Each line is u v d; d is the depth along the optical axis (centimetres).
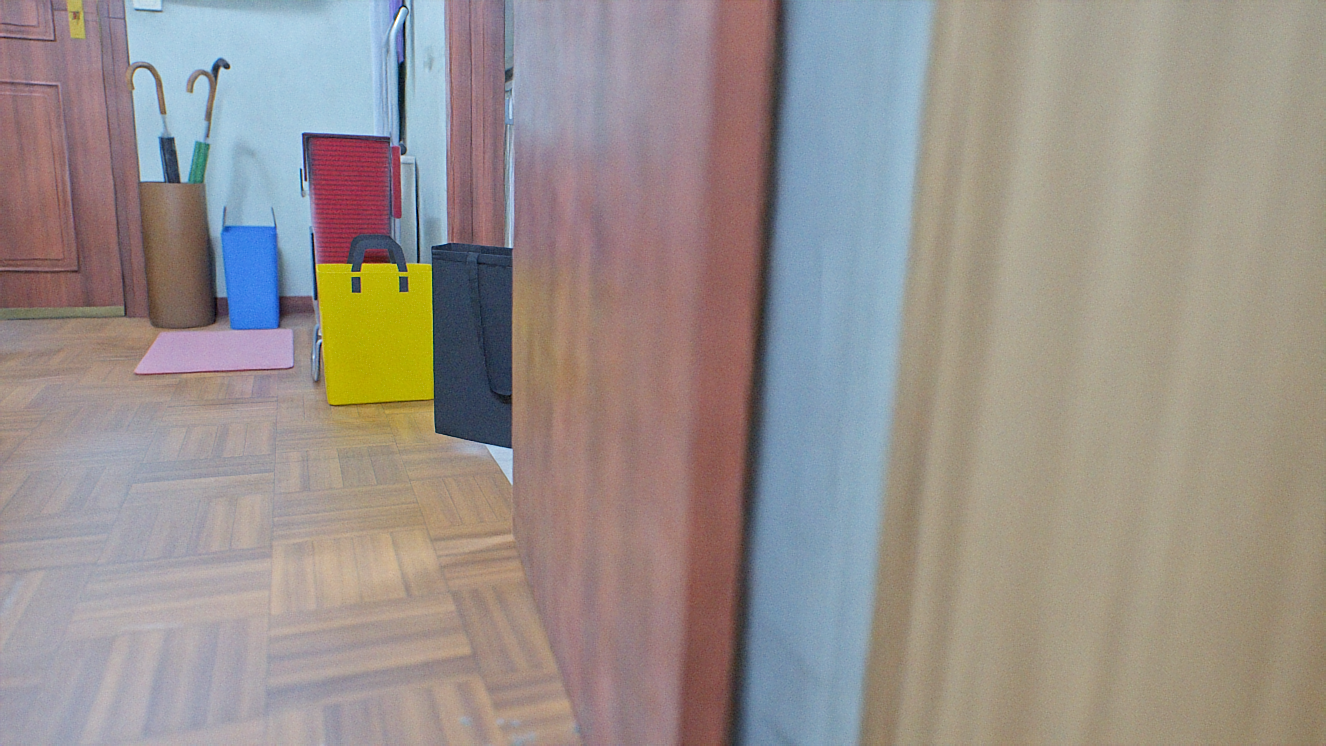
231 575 133.8
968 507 52.6
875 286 62.4
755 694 82.4
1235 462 37.4
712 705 65.4
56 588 127.7
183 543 143.7
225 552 141.2
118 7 300.5
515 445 143.6
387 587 132.2
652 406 68.8
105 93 306.1
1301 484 35.0
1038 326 47.0
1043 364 46.8
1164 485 40.6
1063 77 44.7
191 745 95.8
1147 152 40.5
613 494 81.6
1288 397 35.3
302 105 328.8
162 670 109.1
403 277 222.1
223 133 321.4
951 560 54.2
